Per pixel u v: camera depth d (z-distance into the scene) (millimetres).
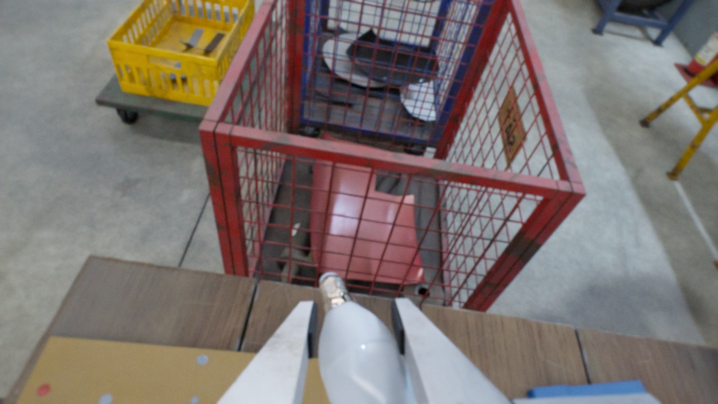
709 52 2480
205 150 637
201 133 611
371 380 169
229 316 359
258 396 126
